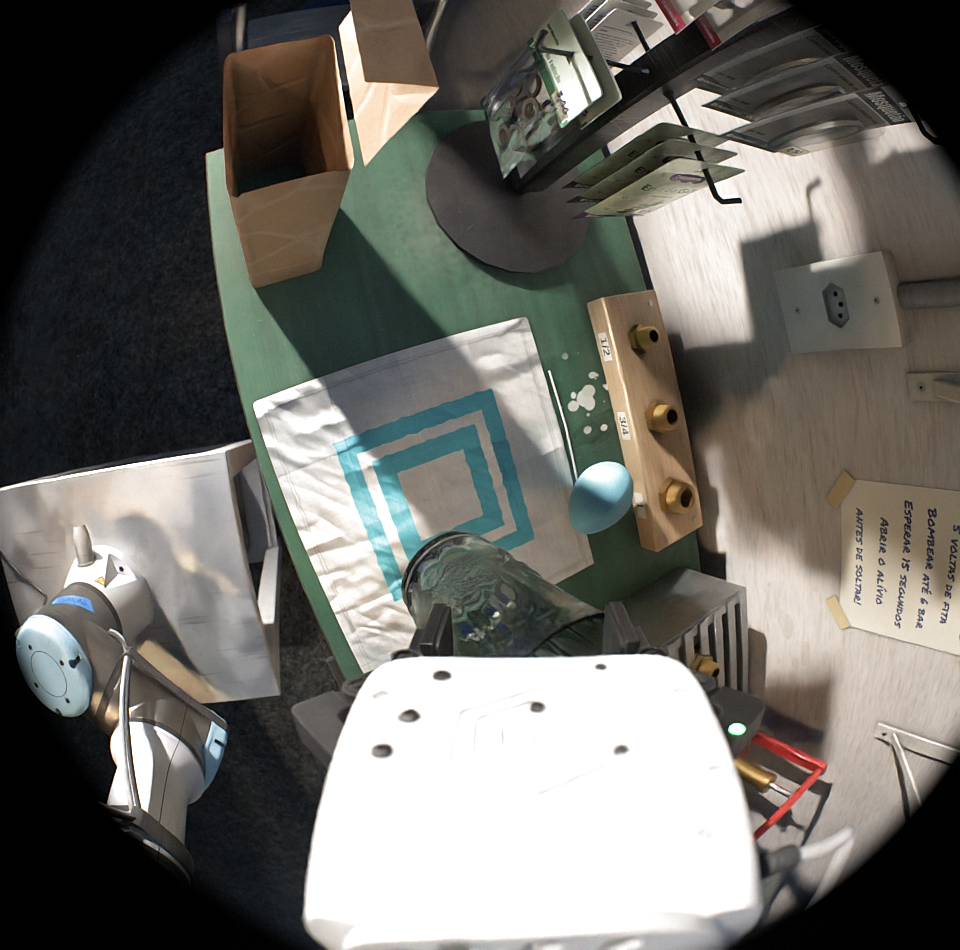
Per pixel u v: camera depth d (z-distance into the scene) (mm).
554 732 105
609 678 127
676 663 133
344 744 99
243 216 219
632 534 549
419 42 149
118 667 269
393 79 143
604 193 316
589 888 56
